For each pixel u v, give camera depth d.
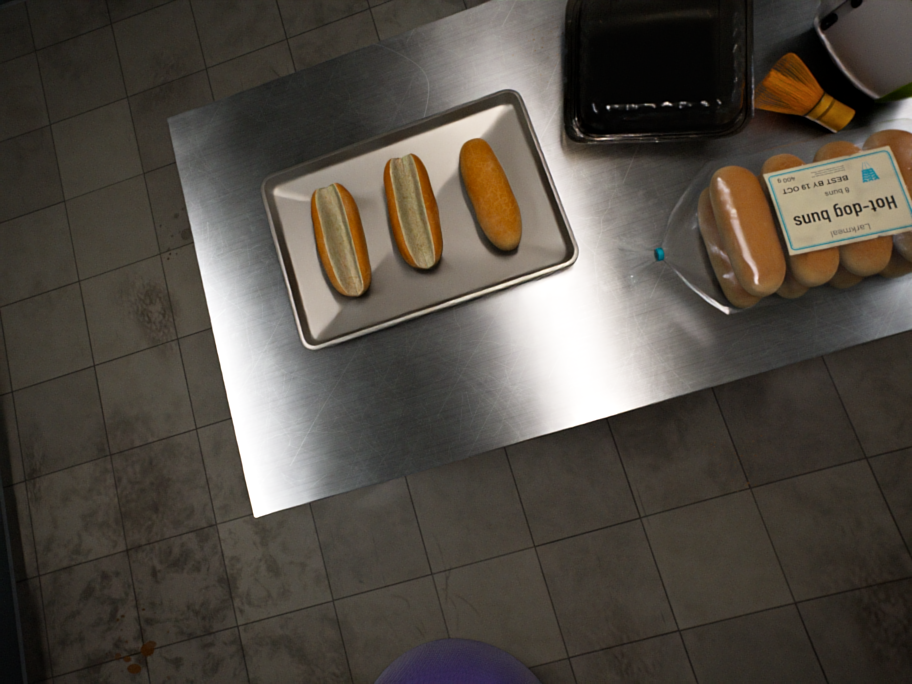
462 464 1.601
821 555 1.444
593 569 1.512
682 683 1.444
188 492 1.700
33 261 1.893
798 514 1.464
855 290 0.682
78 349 1.822
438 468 1.608
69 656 1.676
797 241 0.610
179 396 1.750
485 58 0.794
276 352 0.772
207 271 0.805
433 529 1.585
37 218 1.915
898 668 1.388
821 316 0.683
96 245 1.869
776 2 0.748
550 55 0.781
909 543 1.422
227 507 1.677
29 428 1.804
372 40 1.839
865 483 1.454
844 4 0.645
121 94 1.942
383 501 1.616
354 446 0.738
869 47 0.638
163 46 1.947
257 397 0.767
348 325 0.762
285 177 0.799
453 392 0.731
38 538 1.745
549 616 1.510
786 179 0.625
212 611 1.637
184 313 1.789
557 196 0.732
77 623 1.688
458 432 0.723
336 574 1.604
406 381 0.742
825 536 1.449
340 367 0.757
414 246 0.741
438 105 0.793
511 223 0.710
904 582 1.412
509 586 1.535
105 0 2.007
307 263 0.784
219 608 1.636
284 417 0.757
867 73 0.656
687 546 1.489
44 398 1.813
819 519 1.456
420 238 0.747
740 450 1.506
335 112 0.814
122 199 1.881
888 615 1.406
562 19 0.786
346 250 0.758
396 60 0.812
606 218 0.737
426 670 1.383
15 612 1.707
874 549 1.430
